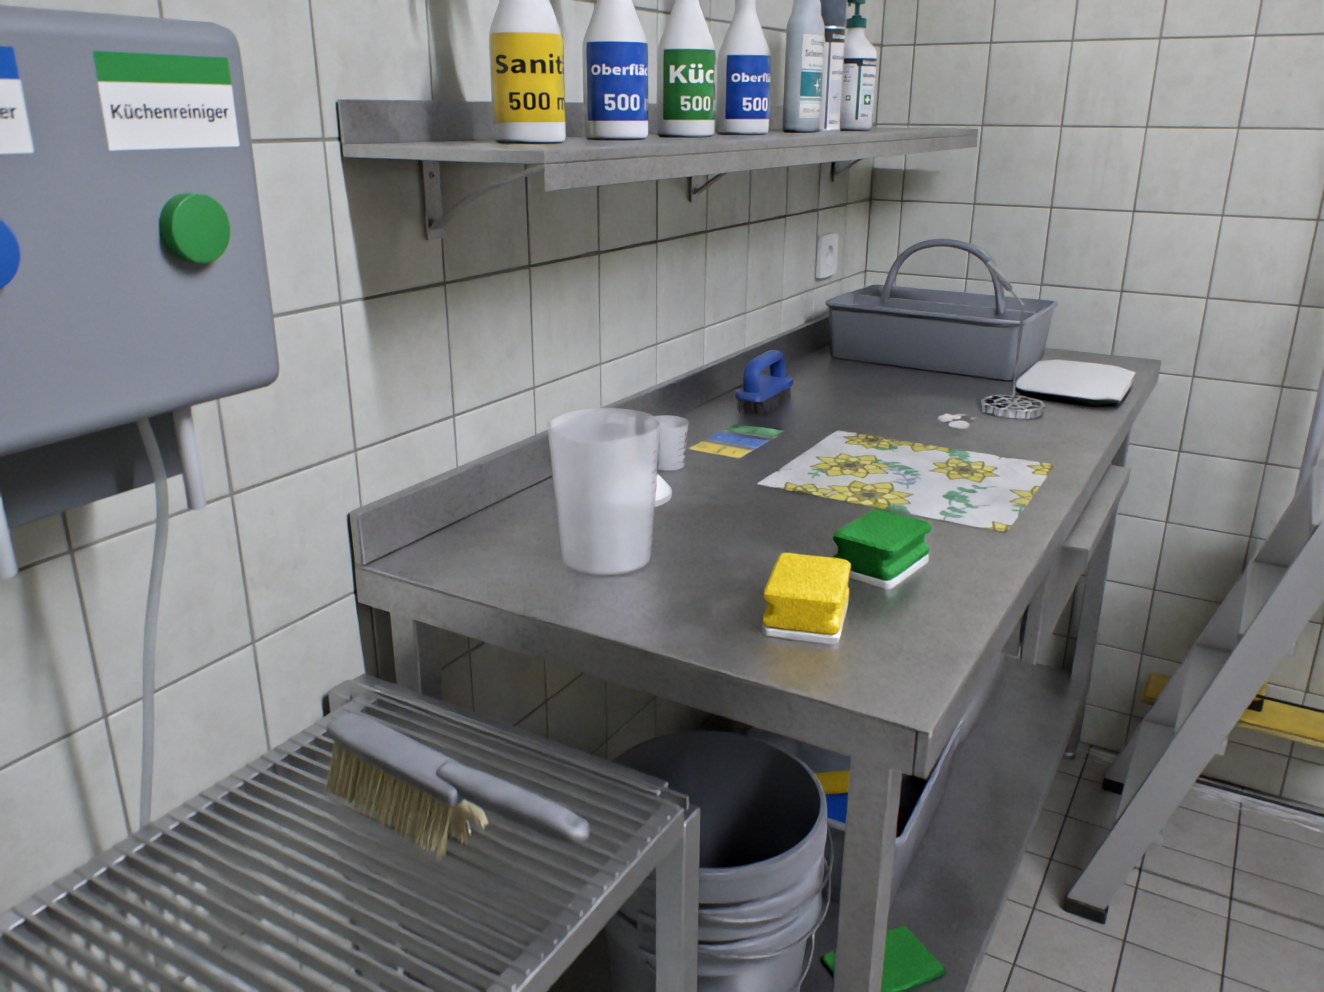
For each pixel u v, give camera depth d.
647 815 0.878
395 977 0.708
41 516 0.679
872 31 2.099
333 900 0.779
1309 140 1.837
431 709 1.026
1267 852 2.033
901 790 1.880
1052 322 2.145
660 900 0.932
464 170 1.149
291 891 1.118
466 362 1.209
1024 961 1.770
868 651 0.930
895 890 1.610
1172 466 2.110
